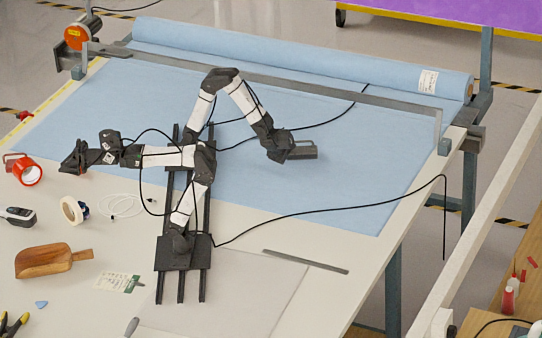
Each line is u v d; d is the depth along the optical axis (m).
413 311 5.359
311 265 4.303
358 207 4.566
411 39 7.378
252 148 4.940
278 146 4.659
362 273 4.256
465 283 5.495
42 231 4.555
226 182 4.753
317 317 4.080
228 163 4.860
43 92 7.090
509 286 4.339
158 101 5.281
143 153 4.115
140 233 4.513
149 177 4.809
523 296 4.461
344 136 4.977
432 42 7.334
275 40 5.491
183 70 5.491
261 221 4.535
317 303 4.138
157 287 4.218
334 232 4.456
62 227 4.569
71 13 7.902
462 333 4.052
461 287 5.474
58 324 4.119
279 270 4.291
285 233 4.467
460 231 5.809
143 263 4.366
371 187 4.674
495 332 4.047
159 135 5.056
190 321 4.095
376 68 5.273
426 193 4.624
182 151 4.114
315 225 4.497
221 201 4.652
